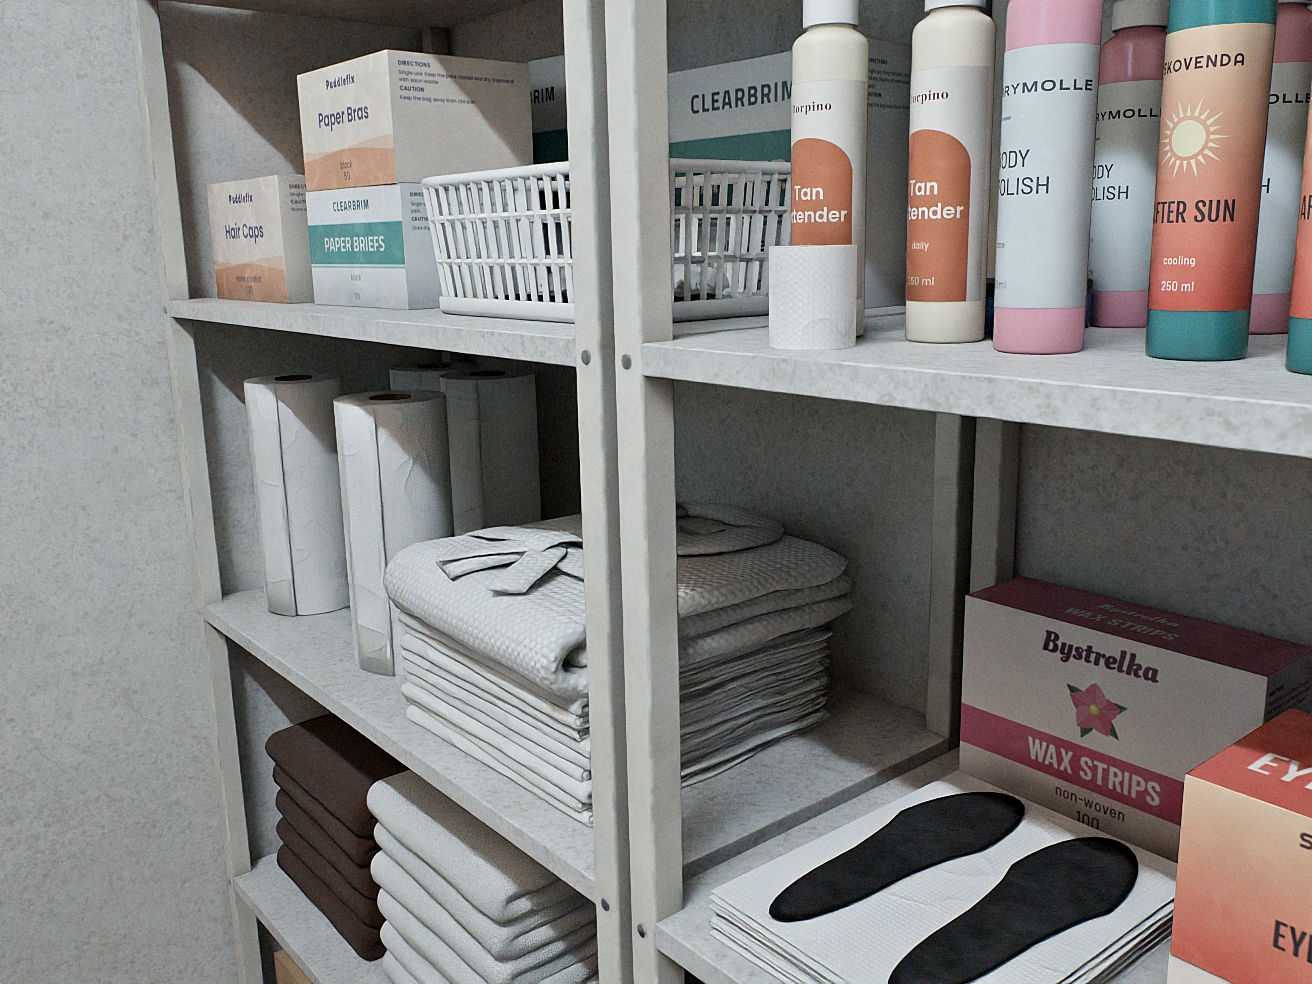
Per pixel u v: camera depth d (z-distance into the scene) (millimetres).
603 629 772
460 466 1405
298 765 1460
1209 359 537
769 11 1142
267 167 1510
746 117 1028
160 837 1553
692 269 976
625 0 656
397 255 1094
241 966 1611
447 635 1004
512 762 976
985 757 938
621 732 789
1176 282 537
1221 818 543
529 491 1432
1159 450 896
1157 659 806
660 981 790
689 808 934
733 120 1041
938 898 751
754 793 957
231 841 1567
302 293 1273
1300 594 830
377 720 1121
